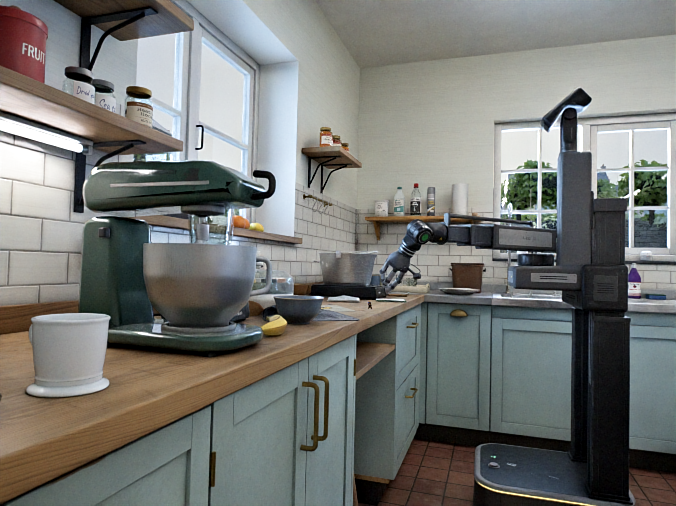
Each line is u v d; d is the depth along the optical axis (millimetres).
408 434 2520
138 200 908
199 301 841
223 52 2293
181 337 826
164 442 616
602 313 1744
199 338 819
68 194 1185
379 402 2131
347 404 1410
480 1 2759
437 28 3082
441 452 2765
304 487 1088
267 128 2605
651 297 2986
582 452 2050
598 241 1756
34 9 1091
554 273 1779
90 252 944
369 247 3652
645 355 2564
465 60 3484
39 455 424
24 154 1073
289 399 1017
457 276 3214
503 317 2800
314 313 1294
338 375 1343
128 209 935
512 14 2891
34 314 1082
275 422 952
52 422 477
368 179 3674
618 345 1717
